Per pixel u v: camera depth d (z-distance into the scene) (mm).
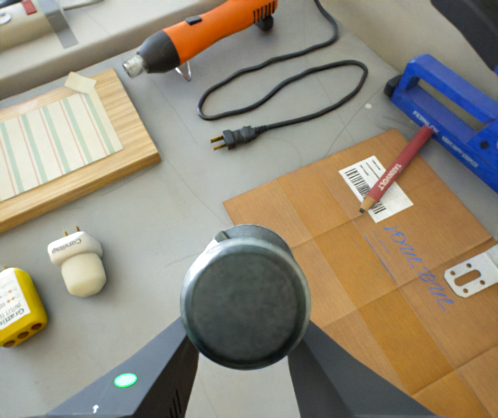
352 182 399
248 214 385
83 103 449
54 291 357
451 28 447
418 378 306
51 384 317
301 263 357
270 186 400
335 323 329
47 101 455
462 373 306
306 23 536
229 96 472
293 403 304
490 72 431
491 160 375
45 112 445
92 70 505
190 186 409
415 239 365
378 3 526
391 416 63
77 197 405
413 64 400
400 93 436
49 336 337
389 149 418
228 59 505
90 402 68
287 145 431
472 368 308
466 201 388
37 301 338
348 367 82
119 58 515
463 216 375
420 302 335
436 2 338
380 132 435
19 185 395
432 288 341
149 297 351
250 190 399
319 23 535
